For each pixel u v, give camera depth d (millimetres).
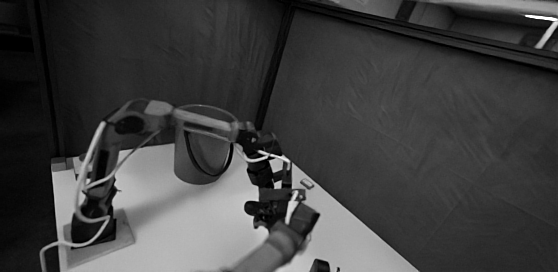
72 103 844
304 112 1275
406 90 899
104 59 841
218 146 926
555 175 656
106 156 556
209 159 936
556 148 649
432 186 866
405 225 946
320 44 1157
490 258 772
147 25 880
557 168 652
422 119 868
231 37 1130
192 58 1053
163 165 1029
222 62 1161
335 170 1168
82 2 741
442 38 769
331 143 1163
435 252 877
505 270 751
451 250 841
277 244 397
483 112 748
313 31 1180
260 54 1292
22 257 1337
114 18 807
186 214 839
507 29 5465
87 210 593
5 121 2233
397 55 911
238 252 768
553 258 676
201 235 783
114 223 714
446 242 849
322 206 1097
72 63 792
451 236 836
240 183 1073
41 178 1805
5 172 1769
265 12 1185
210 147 906
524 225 709
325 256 853
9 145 1999
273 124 1463
